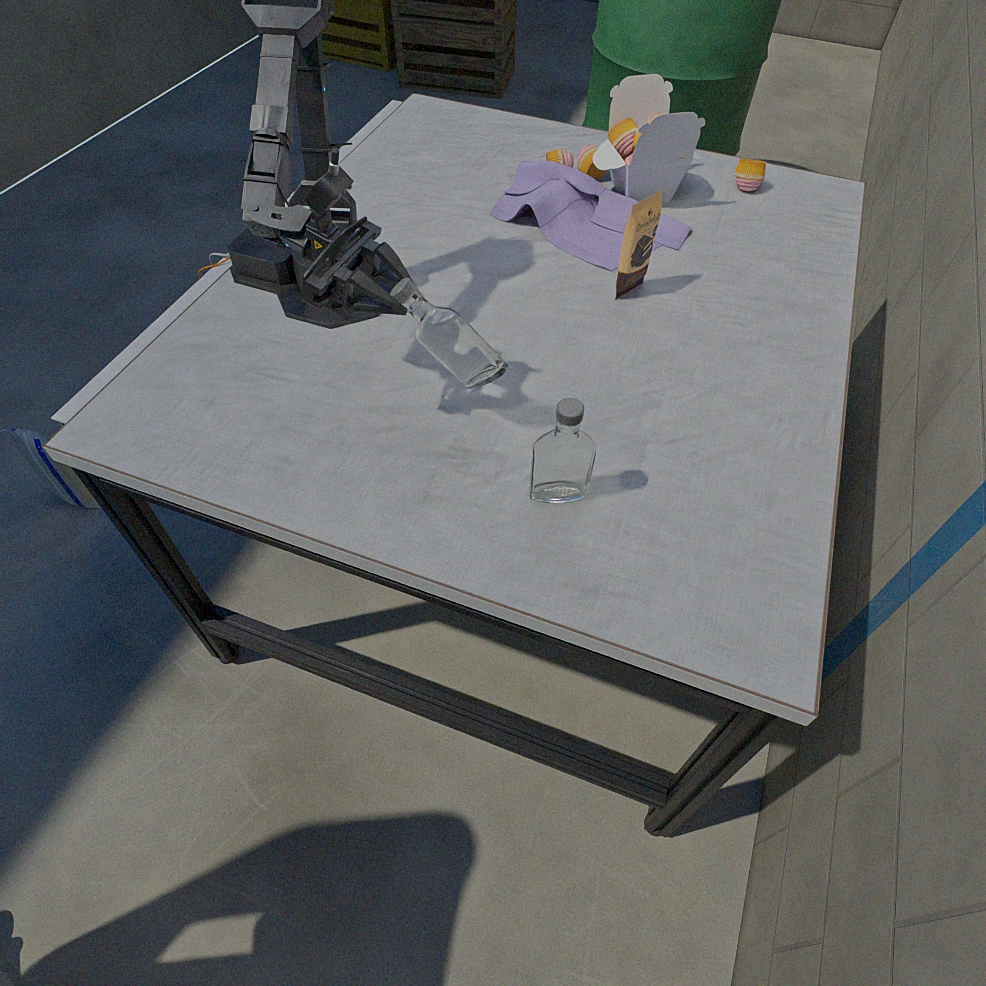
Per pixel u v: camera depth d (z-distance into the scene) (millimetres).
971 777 722
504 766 1448
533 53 3704
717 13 1998
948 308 1286
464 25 3137
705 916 1291
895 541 1158
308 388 1055
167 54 3260
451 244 1296
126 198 2742
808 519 926
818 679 788
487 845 1356
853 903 883
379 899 1296
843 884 928
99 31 2912
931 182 1729
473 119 1606
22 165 2788
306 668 1366
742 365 1110
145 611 1646
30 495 1846
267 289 1191
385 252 858
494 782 1428
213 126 3122
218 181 2837
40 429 1989
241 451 975
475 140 1545
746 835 1378
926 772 814
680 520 920
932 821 767
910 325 1493
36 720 1483
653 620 829
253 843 1348
